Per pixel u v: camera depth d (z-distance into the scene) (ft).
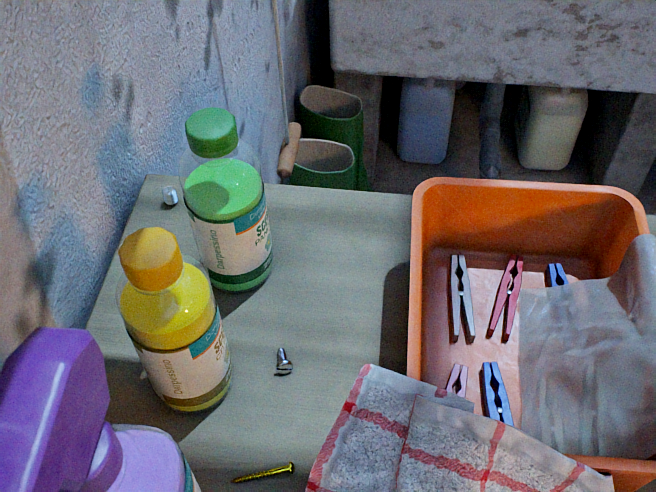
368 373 1.377
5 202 1.379
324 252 1.850
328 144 4.443
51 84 1.514
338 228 1.900
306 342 1.684
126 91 1.914
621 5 4.143
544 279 1.774
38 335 0.787
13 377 0.736
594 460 1.248
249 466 1.499
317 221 1.916
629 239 1.612
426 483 1.207
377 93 5.152
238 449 1.523
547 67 4.540
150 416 1.572
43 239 1.539
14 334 1.456
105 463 0.837
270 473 1.476
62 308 1.657
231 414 1.573
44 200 1.528
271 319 1.725
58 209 1.594
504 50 4.479
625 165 5.245
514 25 4.331
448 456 1.196
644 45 4.331
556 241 1.768
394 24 4.427
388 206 1.946
